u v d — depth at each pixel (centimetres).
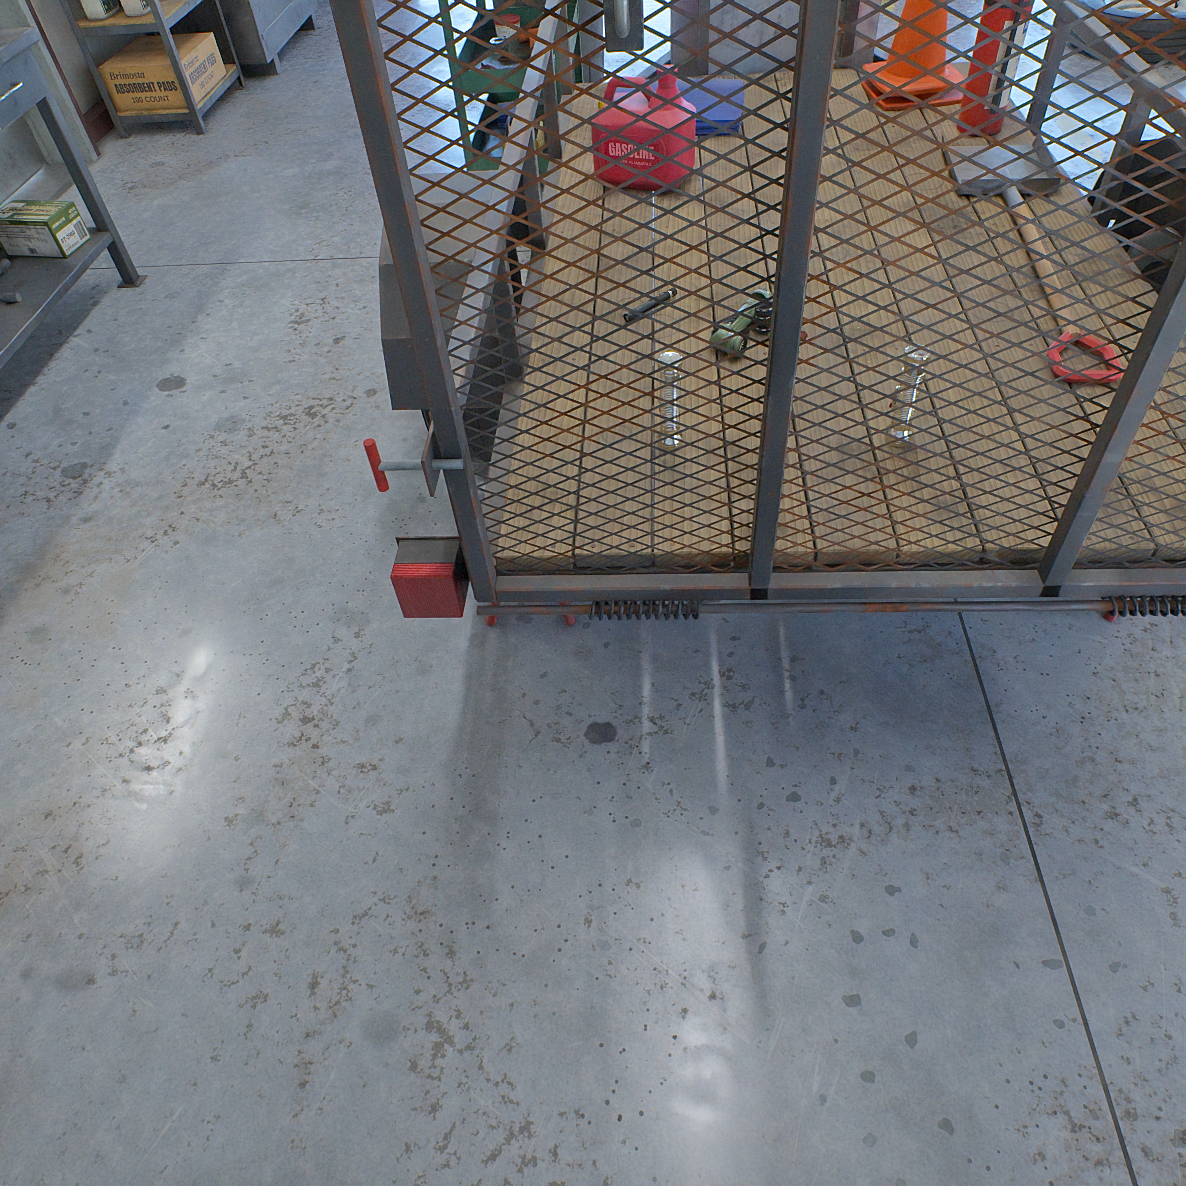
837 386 184.4
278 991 161.7
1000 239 221.4
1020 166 245.1
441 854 177.8
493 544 151.0
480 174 213.7
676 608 153.8
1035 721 189.6
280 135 450.9
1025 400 177.1
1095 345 184.2
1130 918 160.5
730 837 176.2
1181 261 106.7
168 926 171.4
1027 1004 151.9
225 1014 159.6
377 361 302.2
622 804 182.7
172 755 198.3
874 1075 146.1
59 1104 151.3
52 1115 150.2
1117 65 93.3
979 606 149.7
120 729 204.1
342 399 288.2
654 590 152.3
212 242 372.7
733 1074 147.6
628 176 249.7
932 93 281.9
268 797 189.4
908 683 198.3
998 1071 145.3
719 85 293.3
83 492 264.3
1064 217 227.0
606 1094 146.8
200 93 459.6
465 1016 156.6
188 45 458.2
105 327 330.2
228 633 222.1
